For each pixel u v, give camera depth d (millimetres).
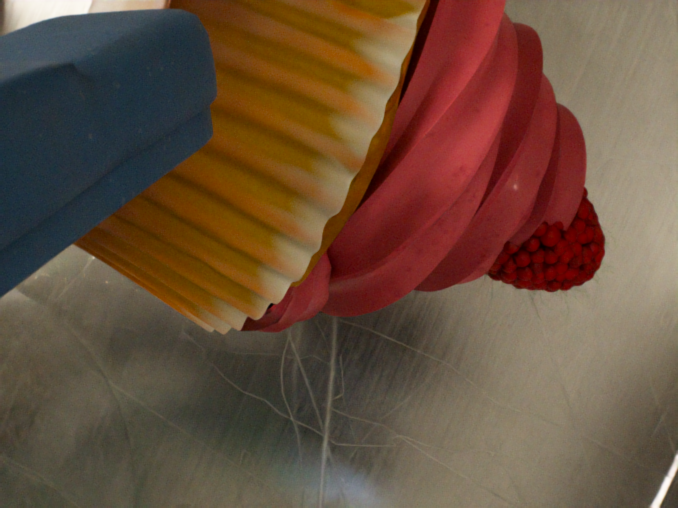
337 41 130
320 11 128
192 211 133
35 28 93
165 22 92
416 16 132
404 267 147
